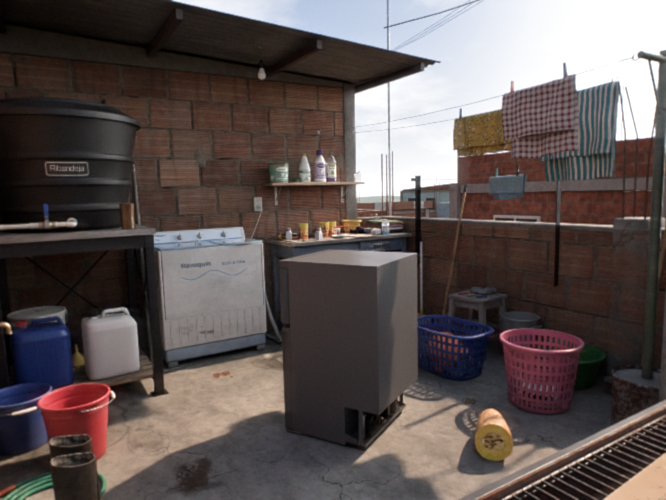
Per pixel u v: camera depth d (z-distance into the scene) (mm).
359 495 1878
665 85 2089
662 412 843
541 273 3311
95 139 2615
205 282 3398
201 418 2567
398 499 1848
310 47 3354
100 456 2198
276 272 4143
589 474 725
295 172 4241
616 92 2459
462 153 3376
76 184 2589
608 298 2926
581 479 714
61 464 1529
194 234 3710
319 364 2247
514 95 2535
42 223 2408
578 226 3049
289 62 3637
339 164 4460
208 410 2661
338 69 4033
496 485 641
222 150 3886
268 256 4180
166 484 1985
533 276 3364
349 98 4444
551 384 2456
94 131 2600
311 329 2247
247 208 4043
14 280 3234
